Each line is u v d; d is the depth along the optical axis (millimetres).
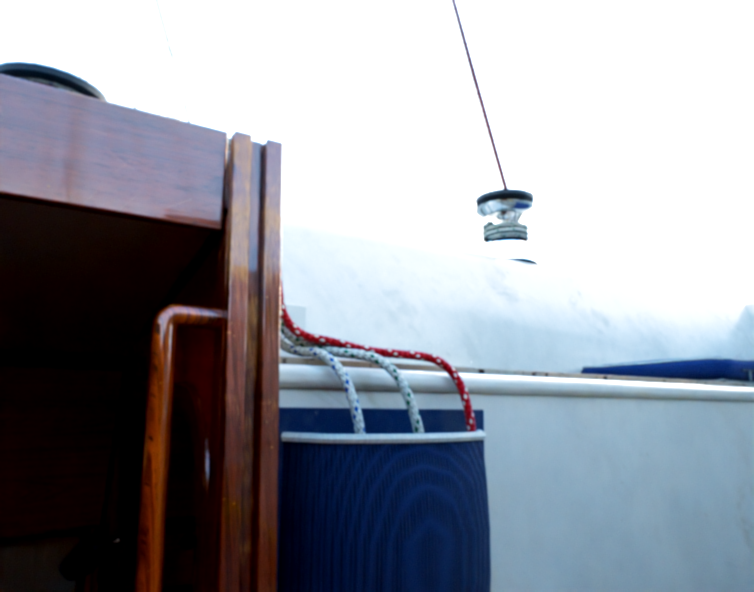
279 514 559
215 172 562
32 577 1557
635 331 1537
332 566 522
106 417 1373
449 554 565
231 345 512
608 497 809
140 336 1046
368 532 532
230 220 541
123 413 1256
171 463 1504
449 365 669
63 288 845
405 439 568
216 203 558
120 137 520
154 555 465
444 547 562
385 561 532
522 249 1452
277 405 522
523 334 1308
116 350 1268
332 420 602
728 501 958
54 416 1317
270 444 511
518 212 1497
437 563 555
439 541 560
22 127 481
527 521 726
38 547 1573
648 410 881
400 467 561
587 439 803
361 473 546
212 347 621
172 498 1551
